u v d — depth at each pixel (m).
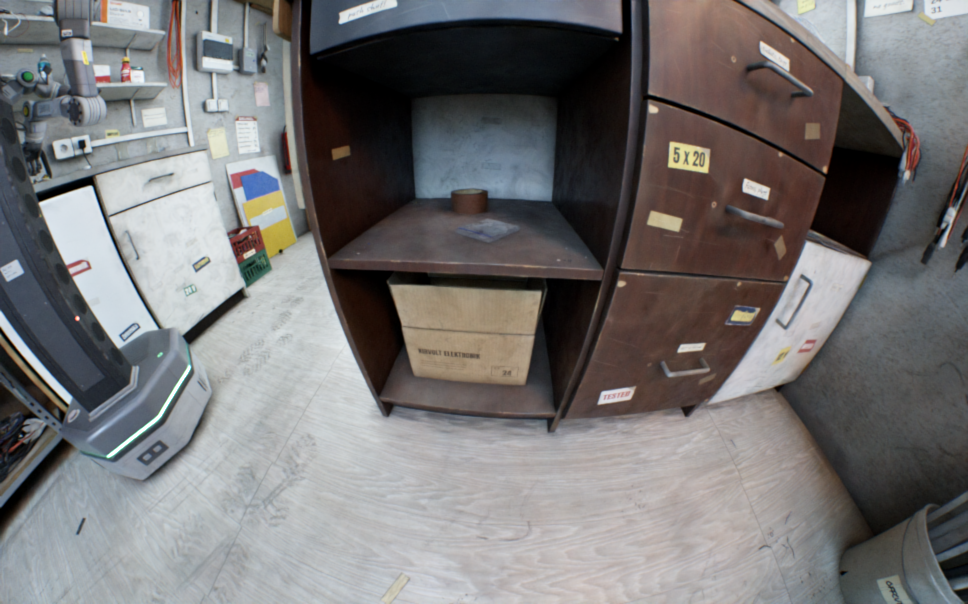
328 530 0.311
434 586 0.248
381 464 0.482
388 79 0.383
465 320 0.508
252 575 0.164
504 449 0.540
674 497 0.355
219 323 0.862
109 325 0.298
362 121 0.411
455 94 0.570
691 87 0.183
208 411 0.468
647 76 0.192
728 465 0.372
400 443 0.541
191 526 0.179
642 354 0.389
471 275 0.729
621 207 0.290
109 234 0.297
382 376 0.588
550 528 0.356
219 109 0.876
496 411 0.540
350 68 0.287
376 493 0.414
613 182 0.301
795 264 0.264
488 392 0.590
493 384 0.612
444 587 0.248
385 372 0.607
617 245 0.317
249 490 0.325
